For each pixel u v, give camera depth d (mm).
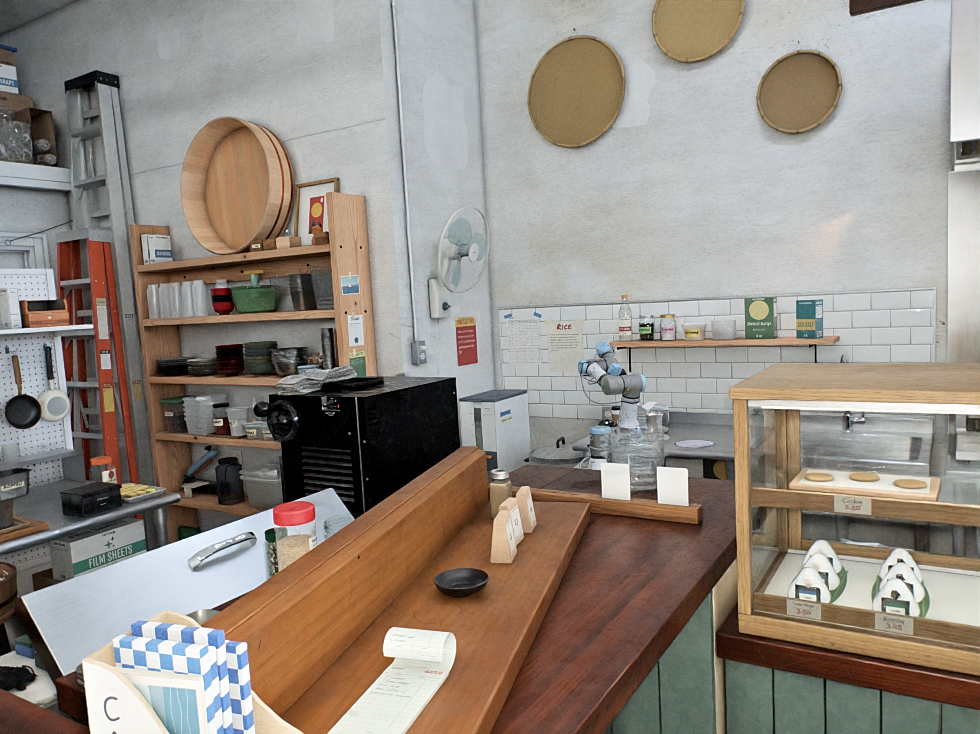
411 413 2261
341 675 1017
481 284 4254
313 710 933
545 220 4102
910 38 3129
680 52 3597
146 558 1415
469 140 4142
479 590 1252
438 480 1535
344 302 3534
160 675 658
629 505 1776
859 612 1366
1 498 2526
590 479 2152
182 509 4540
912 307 3233
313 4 3685
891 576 1466
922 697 1288
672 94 3666
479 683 975
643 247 3831
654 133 3735
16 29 5053
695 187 3660
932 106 3116
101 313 4403
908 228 3212
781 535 1770
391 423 2181
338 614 1073
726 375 3682
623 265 3898
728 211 3592
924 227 3181
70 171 4654
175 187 4386
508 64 4110
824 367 1639
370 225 3660
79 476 3199
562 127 3969
